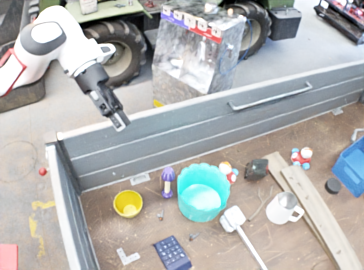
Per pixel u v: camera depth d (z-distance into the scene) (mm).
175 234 980
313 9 3635
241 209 1057
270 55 2800
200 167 1053
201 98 984
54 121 2046
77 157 925
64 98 2219
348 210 1056
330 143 1304
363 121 1428
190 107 974
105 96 635
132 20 2302
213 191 1104
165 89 1915
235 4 2272
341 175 1142
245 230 999
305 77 1129
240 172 1172
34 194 1628
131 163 1068
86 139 879
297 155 1191
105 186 1094
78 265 588
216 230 997
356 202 1082
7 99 2010
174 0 1639
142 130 959
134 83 2377
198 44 1731
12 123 2010
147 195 1080
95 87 625
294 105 1256
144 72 2485
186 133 1072
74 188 1010
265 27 2461
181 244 956
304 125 1376
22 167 1752
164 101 2005
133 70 2244
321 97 1314
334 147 1288
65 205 697
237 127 1193
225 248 951
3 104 2022
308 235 986
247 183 1137
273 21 2520
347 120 1424
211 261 918
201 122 1063
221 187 1058
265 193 1108
